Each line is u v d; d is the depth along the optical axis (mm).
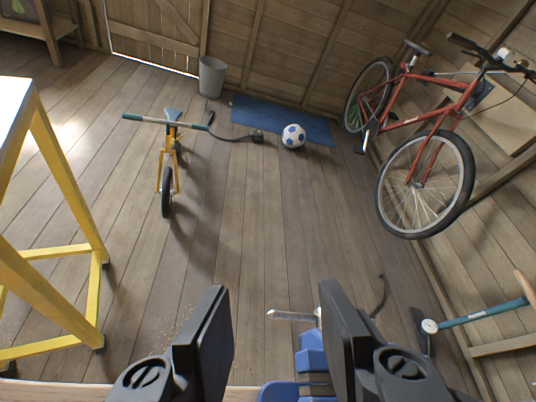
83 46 2258
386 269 1655
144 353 999
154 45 2350
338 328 65
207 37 2298
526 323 1197
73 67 2080
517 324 1232
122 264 1191
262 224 1594
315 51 2390
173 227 1395
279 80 2601
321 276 1471
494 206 1436
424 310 1531
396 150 1591
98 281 933
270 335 1179
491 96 1515
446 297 1591
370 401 53
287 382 295
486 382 1294
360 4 2112
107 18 2184
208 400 67
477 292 1442
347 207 1952
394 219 2024
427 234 1263
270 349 1140
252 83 2625
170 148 1225
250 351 1112
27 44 2103
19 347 753
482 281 1427
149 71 2390
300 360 225
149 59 2445
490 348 1288
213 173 1762
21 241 1129
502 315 1303
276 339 1175
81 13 2153
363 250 1705
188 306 1156
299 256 1517
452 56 1898
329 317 78
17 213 1202
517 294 1257
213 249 1379
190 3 2105
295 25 2227
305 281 1419
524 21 1423
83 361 931
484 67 1131
